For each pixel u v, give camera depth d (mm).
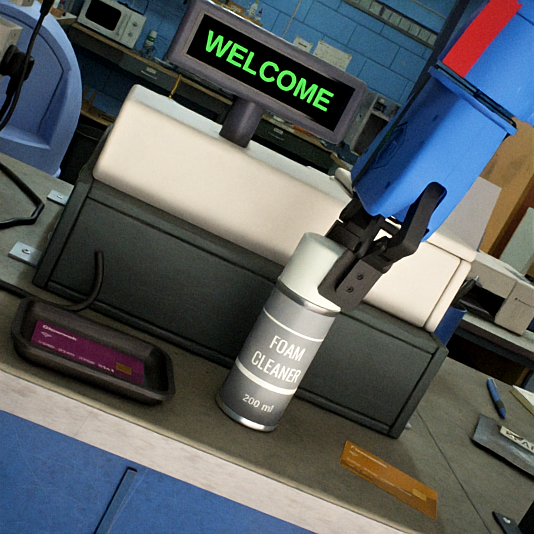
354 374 746
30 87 1682
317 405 752
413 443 786
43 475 608
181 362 698
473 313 2382
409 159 560
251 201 722
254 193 721
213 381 693
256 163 716
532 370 2355
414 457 754
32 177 1007
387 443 754
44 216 888
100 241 690
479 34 550
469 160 557
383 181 576
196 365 708
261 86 722
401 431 767
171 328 717
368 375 747
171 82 6168
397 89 6886
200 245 699
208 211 722
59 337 613
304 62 720
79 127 4704
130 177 707
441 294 767
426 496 682
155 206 716
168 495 622
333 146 4685
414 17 9278
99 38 6033
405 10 9248
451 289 763
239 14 6404
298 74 722
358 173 628
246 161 713
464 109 548
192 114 796
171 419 593
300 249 622
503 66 545
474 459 828
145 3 6516
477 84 551
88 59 6597
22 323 603
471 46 553
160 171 708
